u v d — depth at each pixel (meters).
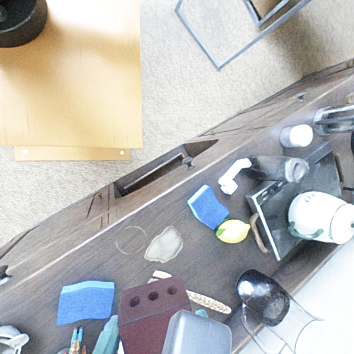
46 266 0.354
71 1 0.341
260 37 1.000
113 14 0.369
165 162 1.182
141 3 1.145
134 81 0.399
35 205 1.068
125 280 0.416
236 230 0.446
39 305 0.357
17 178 1.021
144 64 1.196
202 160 0.591
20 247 0.681
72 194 1.132
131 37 0.386
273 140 0.531
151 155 1.287
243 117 1.069
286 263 0.620
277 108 0.832
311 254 0.608
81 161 1.128
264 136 0.517
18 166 1.016
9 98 0.325
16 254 0.618
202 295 0.498
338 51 1.879
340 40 1.870
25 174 1.032
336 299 0.506
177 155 1.195
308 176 0.539
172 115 1.308
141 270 0.427
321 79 1.161
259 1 1.386
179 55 1.274
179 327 0.070
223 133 0.881
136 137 0.415
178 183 0.440
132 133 0.411
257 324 0.502
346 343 0.426
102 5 0.360
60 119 0.357
